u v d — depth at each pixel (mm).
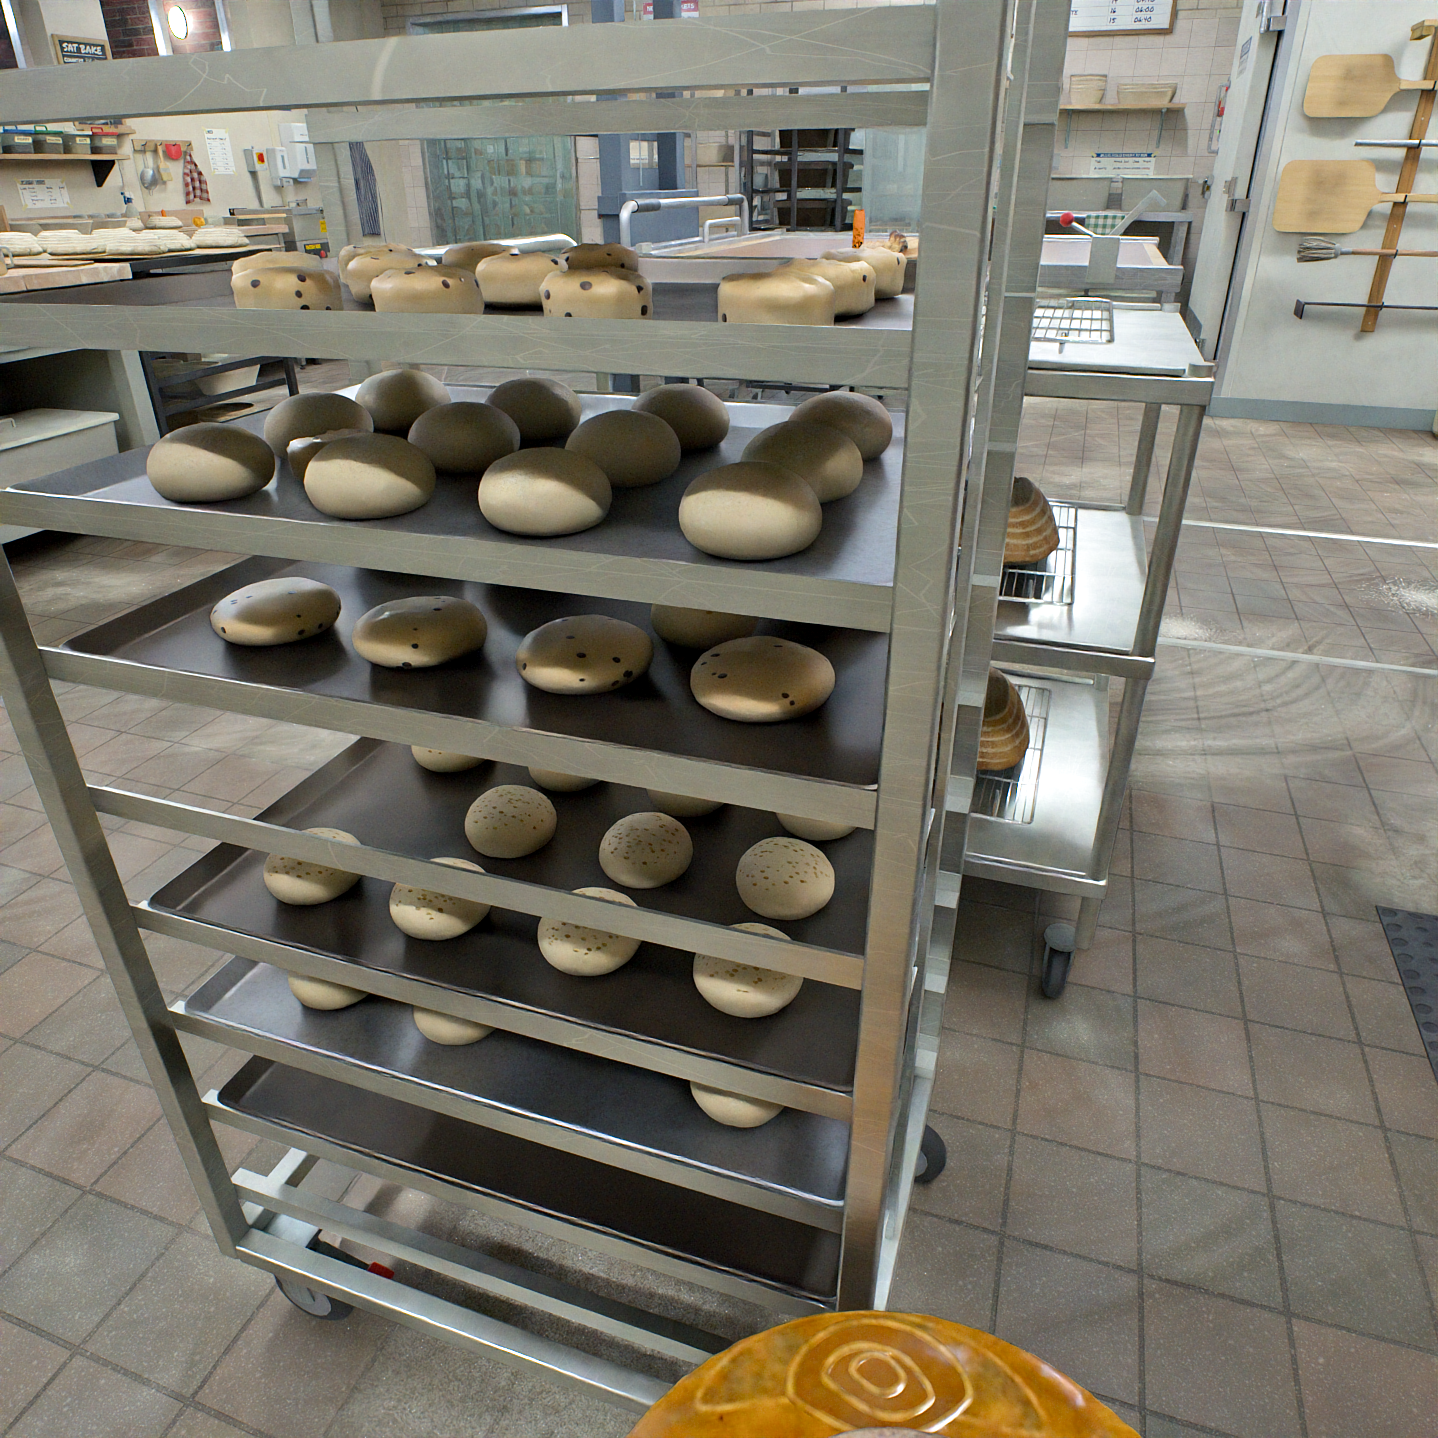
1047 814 1478
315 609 750
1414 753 2109
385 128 870
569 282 528
